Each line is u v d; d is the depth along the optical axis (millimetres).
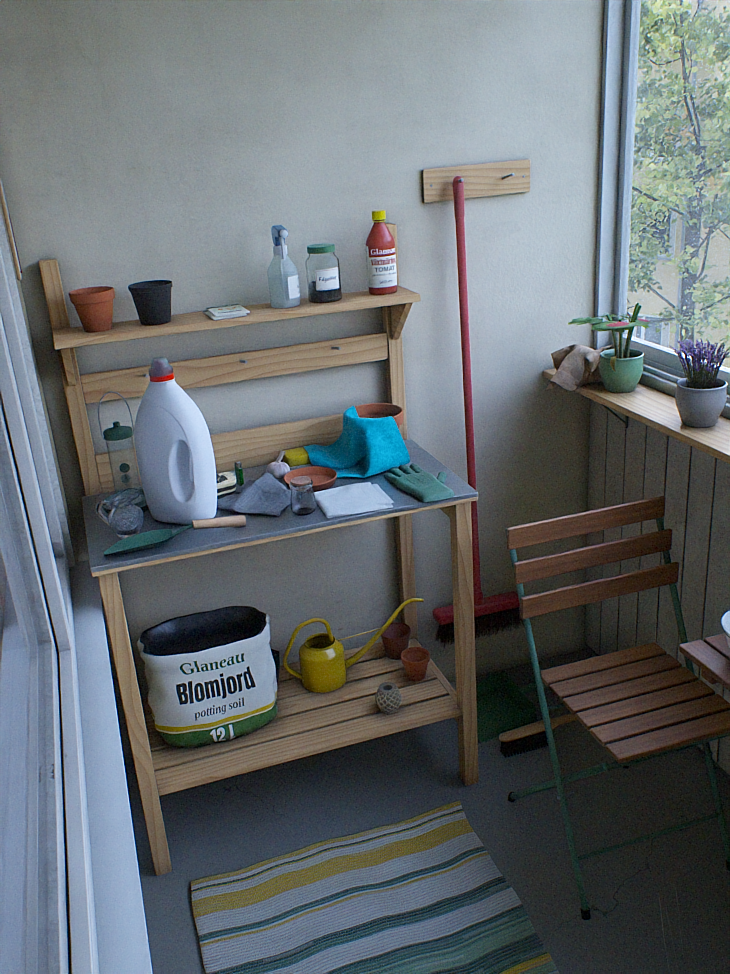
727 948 1972
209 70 2113
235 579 2570
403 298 2242
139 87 2080
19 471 1589
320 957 2007
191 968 2014
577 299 2607
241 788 2538
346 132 2253
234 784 2555
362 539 2654
